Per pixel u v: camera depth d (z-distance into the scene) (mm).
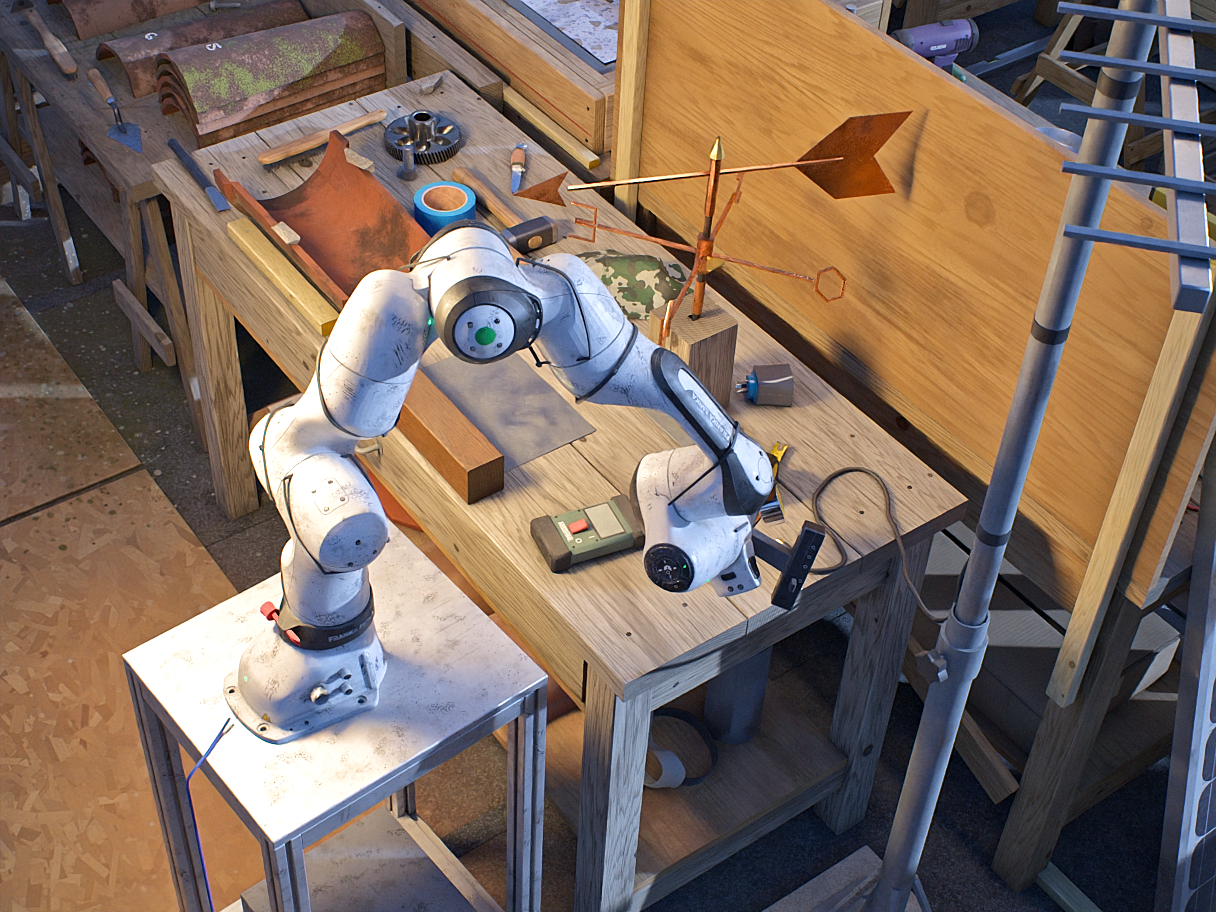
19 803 3158
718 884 3098
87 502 3734
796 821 3204
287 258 3000
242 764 2220
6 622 3475
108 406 3977
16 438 3874
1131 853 3180
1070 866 3154
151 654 2348
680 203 3134
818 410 2756
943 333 2662
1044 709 3015
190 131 3521
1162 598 2724
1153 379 2299
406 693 2315
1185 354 2236
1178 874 2856
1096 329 2388
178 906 3013
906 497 2616
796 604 2485
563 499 2585
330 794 2191
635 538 2494
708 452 2105
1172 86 1116
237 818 3151
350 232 3012
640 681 2347
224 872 3067
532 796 2527
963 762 3319
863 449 2692
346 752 2240
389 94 3407
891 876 2539
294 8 3804
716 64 2883
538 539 2489
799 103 2740
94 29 3781
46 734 3274
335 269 2947
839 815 3147
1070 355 2450
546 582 2459
